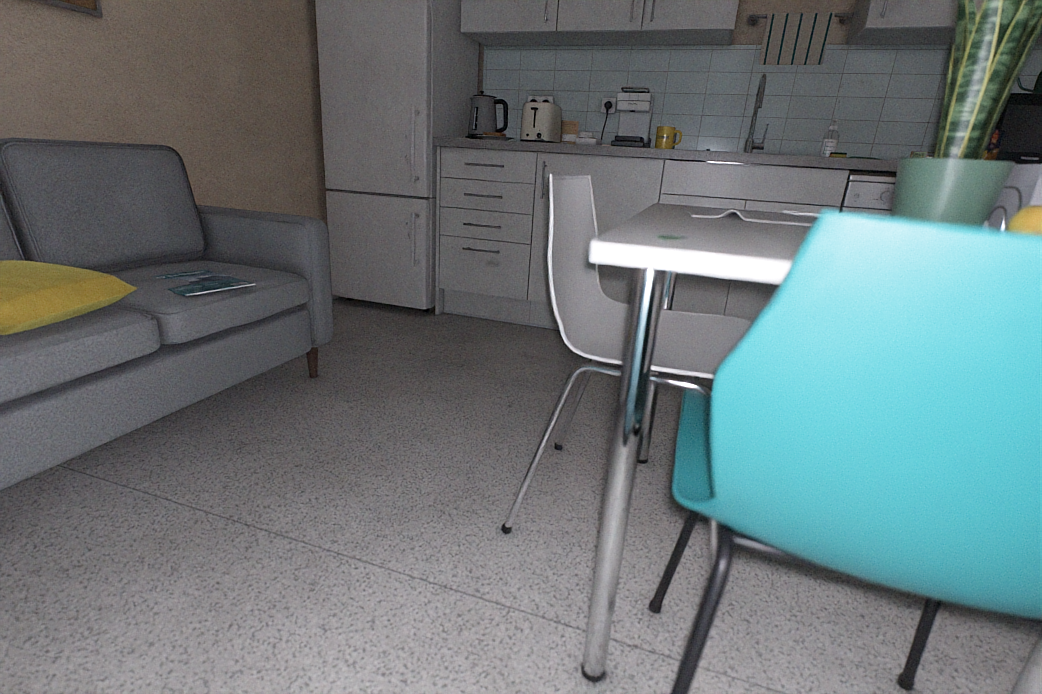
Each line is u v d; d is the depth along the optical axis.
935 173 0.828
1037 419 0.377
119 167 1.622
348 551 1.174
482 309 2.934
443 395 1.968
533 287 2.732
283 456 1.519
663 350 1.191
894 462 0.427
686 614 1.062
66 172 1.484
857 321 0.401
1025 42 0.784
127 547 1.147
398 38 2.499
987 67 0.788
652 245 0.637
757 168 2.254
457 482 1.447
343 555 1.162
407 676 0.901
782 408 0.453
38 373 1.084
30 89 1.606
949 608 1.118
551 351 2.496
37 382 1.085
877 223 0.372
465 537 1.240
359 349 2.372
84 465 1.421
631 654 0.968
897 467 0.427
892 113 2.511
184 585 1.058
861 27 2.256
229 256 1.934
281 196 2.633
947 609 1.115
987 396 0.382
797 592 1.136
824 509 0.472
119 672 0.878
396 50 2.519
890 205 2.130
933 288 0.369
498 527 1.280
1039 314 0.349
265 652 0.929
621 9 2.459
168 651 0.920
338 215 2.885
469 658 0.941
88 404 1.217
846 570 0.511
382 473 1.467
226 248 1.926
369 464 1.505
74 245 1.502
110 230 1.594
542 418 1.838
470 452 1.598
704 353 1.177
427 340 2.541
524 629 1.006
